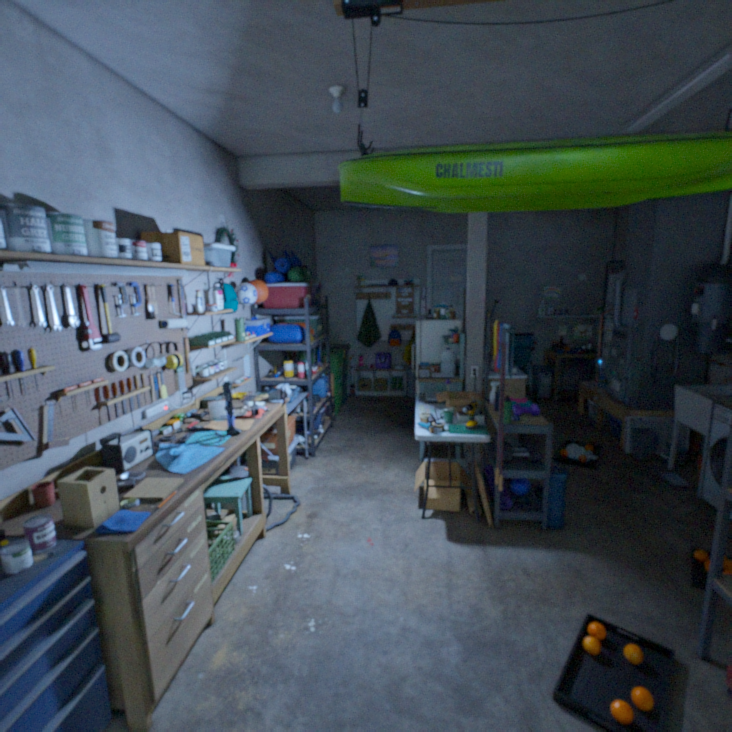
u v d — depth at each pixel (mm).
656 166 1625
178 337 3067
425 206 2009
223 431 2816
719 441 3374
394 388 7220
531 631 2311
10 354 1803
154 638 1835
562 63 2478
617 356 5024
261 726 1840
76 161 2205
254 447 3068
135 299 2599
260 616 2453
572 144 1651
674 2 1949
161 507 1865
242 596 2614
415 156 1735
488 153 1667
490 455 3483
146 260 2470
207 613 2298
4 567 1421
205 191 3540
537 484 3978
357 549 3055
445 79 2646
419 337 5132
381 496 3810
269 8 1936
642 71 2592
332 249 7220
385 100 2932
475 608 2482
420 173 1753
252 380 4560
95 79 2333
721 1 1948
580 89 2821
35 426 1923
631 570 2780
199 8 1927
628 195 1885
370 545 3099
